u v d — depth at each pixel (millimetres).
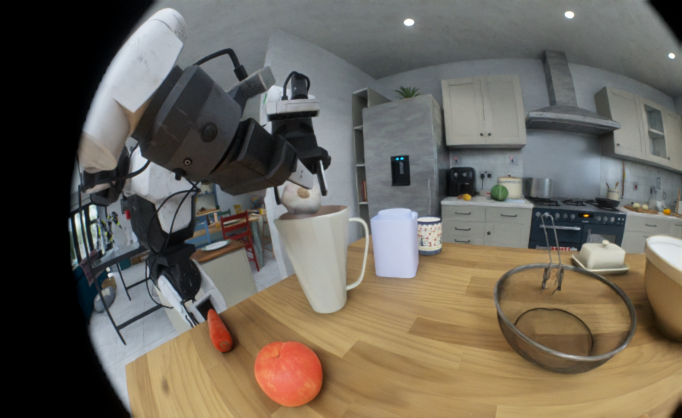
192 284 381
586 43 787
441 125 1791
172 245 324
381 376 211
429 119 1511
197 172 105
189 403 78
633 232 986
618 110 955
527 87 1591
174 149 73
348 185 2048
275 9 671
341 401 169
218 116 97
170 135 64
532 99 1611
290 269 1425
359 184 2178
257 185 183
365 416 152
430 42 1459
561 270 296
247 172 156
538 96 1569
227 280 1045
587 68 1142
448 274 476
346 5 856
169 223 294
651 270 147
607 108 1051
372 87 2252
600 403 83
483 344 249
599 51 781
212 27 493
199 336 209
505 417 129
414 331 295
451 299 374
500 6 788
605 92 989
